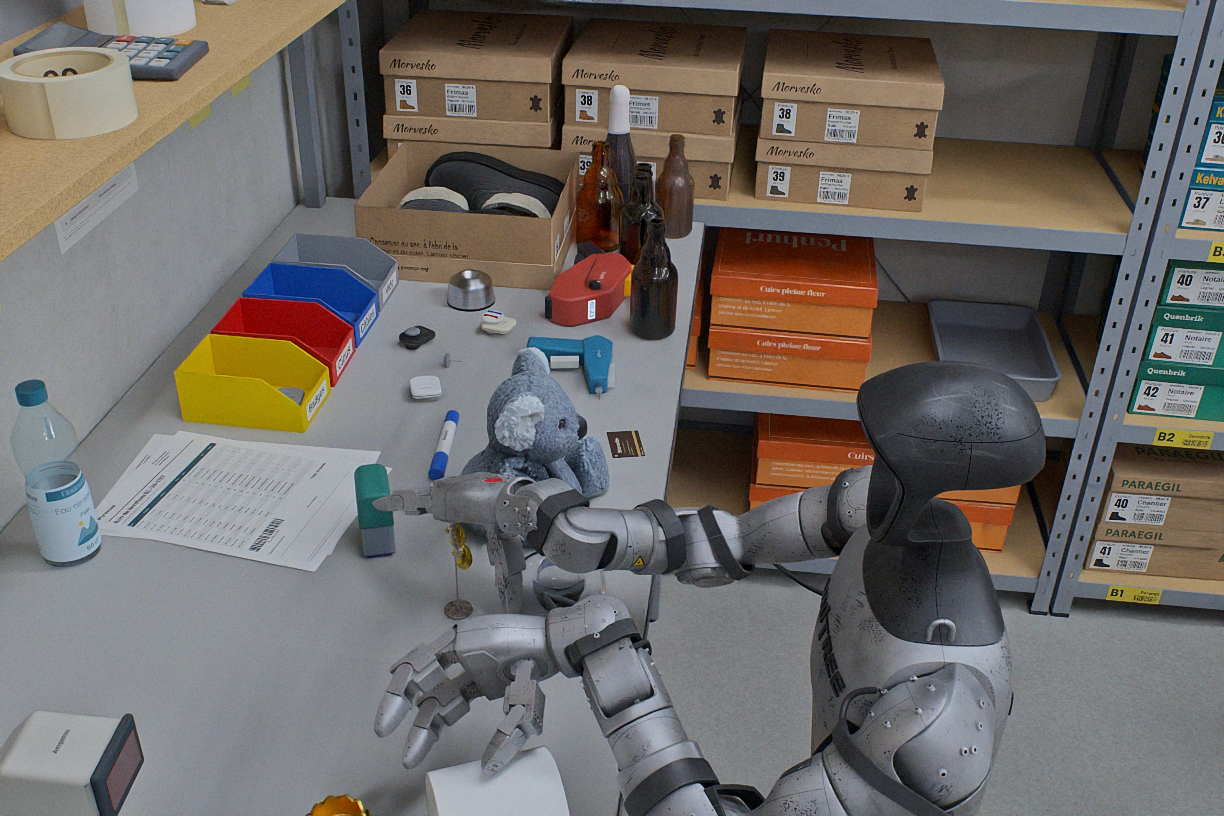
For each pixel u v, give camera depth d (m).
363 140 2.286
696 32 2.399
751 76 2.632
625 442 1.573
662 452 1.556
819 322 2.411
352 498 1.450
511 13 2.491
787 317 2.415
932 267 2.808
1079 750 2.332
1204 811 2.210
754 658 2.531
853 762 0.870
